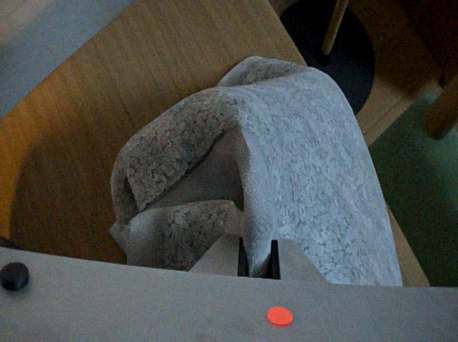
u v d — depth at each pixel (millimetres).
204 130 164
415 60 1098
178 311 87
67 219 306
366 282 183
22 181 309
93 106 319
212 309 88
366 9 1119
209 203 165
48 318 81
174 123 175
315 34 1079
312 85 241
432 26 934
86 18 706
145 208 177
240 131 150
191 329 83
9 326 78
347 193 208
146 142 181
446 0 853
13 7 575
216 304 89
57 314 82
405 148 594
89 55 326
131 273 95
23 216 305
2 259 94
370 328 85
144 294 90
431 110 582
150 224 163
